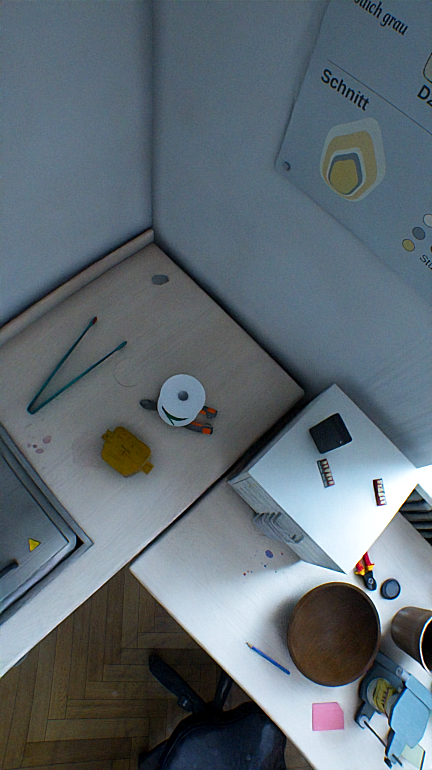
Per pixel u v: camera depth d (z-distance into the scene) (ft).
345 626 2.976
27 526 2.616
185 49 1.925
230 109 2.011
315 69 1.469
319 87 1.514
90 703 4.553
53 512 2.725
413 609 2.991
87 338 3.279
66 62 1.814
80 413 3.048
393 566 3.255
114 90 2.156
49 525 2.643
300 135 1.764
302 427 2.694
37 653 4.675
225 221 2.784
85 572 2.637
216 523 3.205
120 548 2.735
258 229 2.571
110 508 2.828
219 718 3.410
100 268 3.413
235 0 1.542
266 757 3.172
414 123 1.333
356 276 2.185
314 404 2.768
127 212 3.251
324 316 2.655
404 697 2.477
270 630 2.942
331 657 2.847
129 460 2.781
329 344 2.819
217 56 1.814
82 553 2.660
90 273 3.356
